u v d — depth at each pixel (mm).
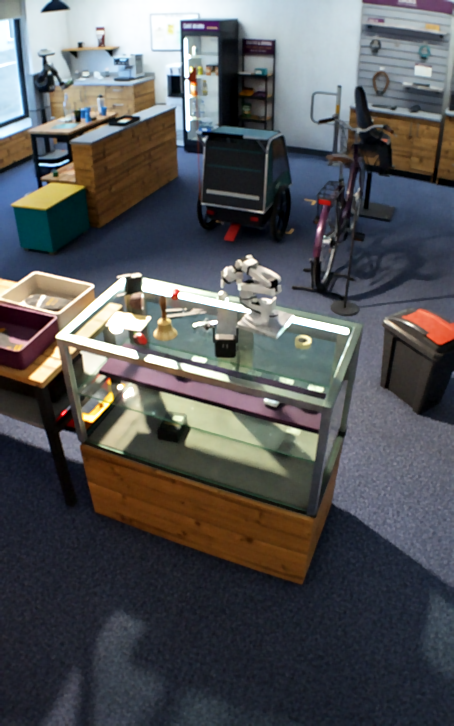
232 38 6497
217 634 2055
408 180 6464
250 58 6795
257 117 7080
